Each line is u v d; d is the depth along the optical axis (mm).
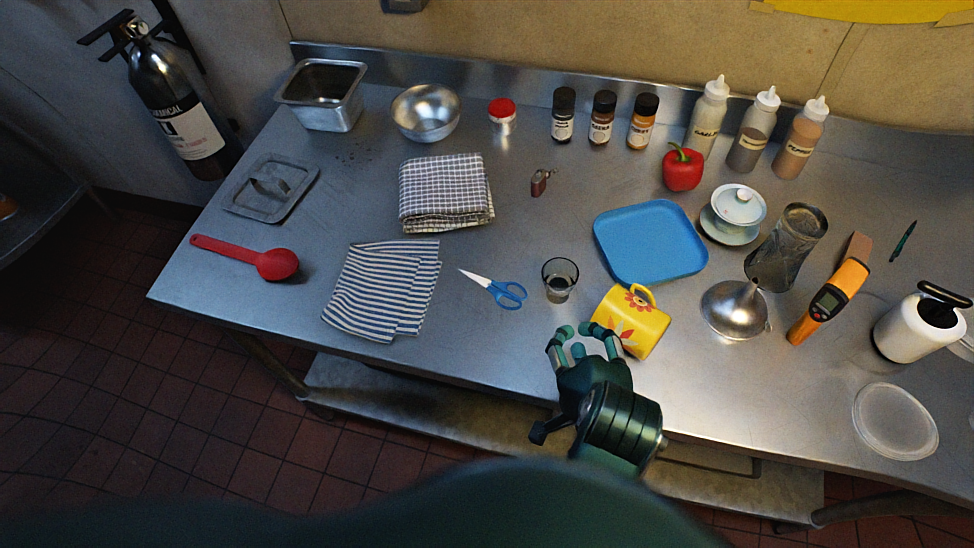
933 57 833
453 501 98
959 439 705
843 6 796
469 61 1103
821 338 807
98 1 1241
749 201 865
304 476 1593
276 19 1153
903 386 751
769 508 1242
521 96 1144
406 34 1107
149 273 2073
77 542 67
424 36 1100
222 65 1329
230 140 1447
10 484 1618
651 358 806
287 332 866
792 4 819
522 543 84
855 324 817
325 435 1664
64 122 1788
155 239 2175
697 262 899
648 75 1034
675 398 769
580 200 996
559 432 1386
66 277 2088
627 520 93
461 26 1055
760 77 962
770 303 849
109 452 1649
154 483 1586
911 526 1408
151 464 1623
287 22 1157
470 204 924
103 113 1667
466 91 1174
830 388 760
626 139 1083
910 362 754
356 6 1077
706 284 876
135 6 1217
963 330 688
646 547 86
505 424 1406
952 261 873
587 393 562
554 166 1051
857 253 861
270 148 1127
